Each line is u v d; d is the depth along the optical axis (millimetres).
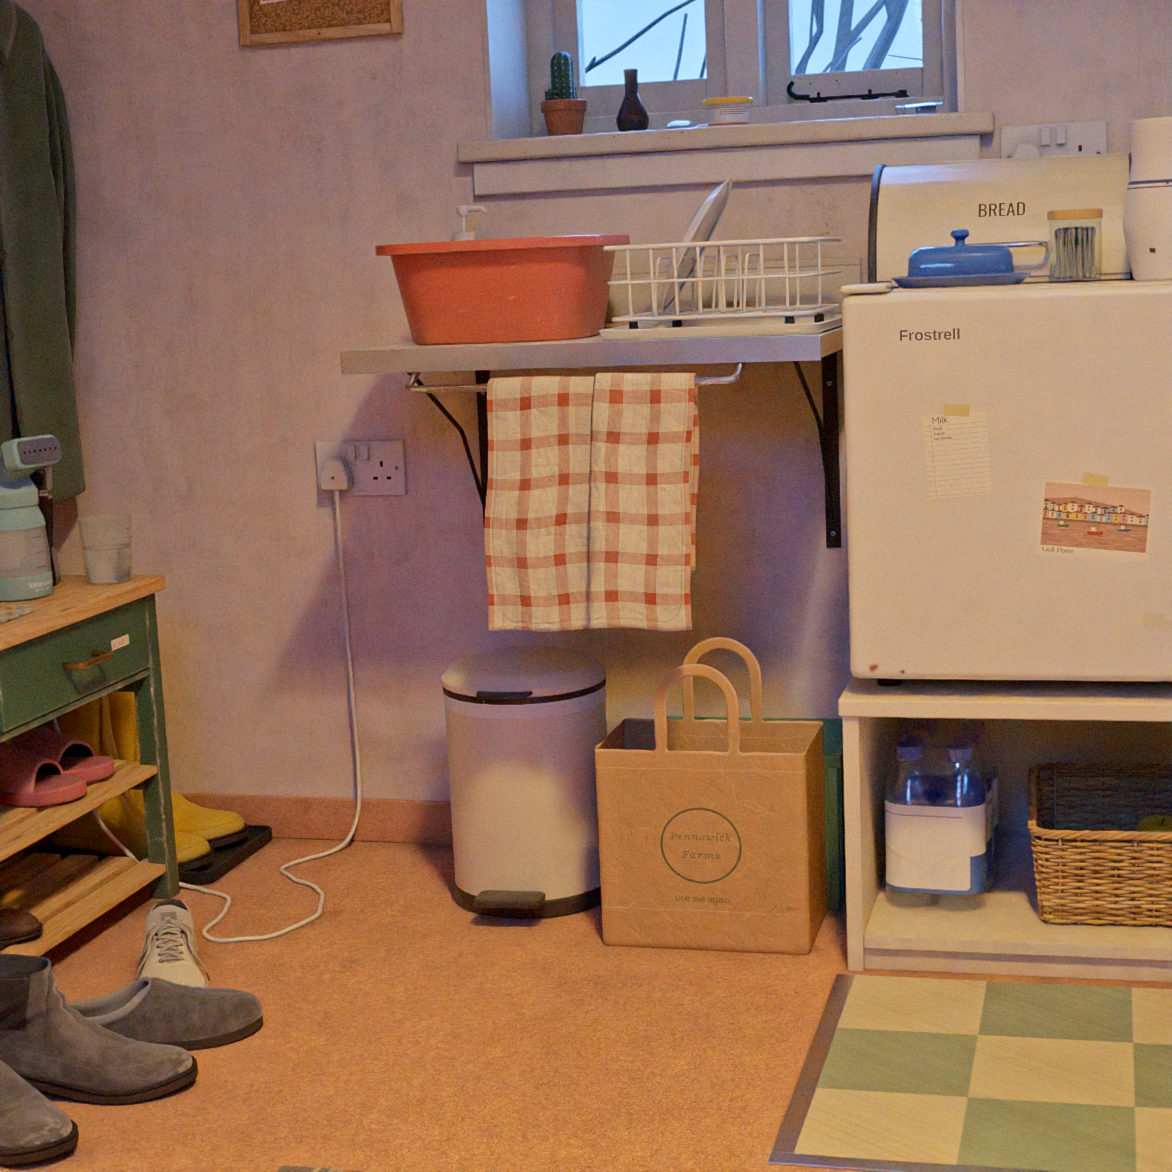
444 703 2855
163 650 3268
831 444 2916
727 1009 2433
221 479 3188
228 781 3278
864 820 2545
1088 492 2357
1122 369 2324
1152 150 2361
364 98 3017
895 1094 2158
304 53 3029
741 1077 2228
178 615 3250
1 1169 2068
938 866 2596
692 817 2616
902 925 2562
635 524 2495
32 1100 2132
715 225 2764
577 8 3162
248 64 3056
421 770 3183
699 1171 2001
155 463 3213
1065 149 2754
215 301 3138
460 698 2788
